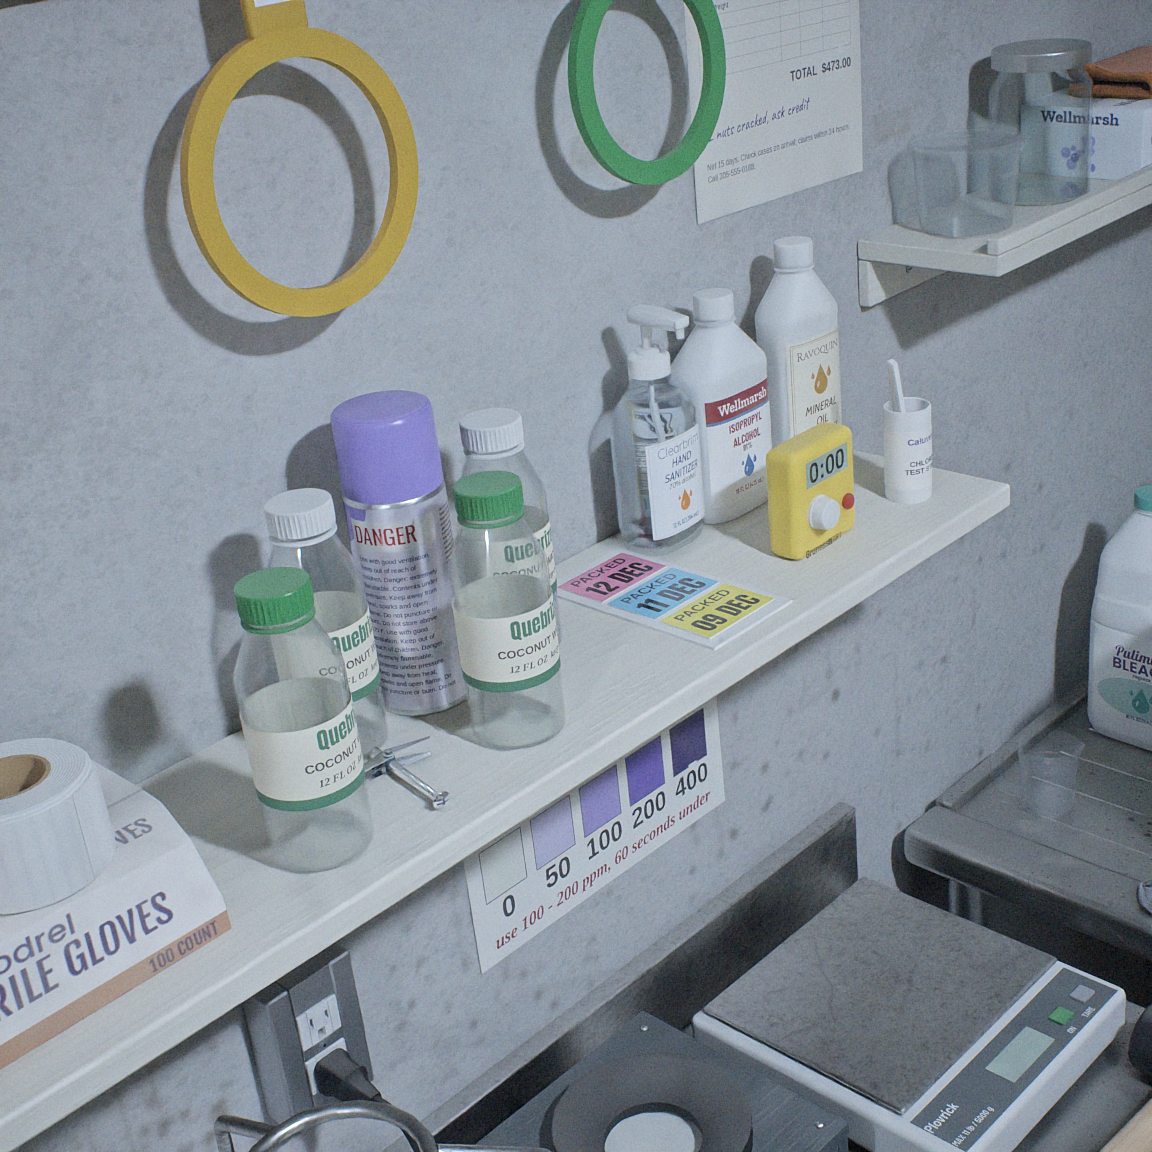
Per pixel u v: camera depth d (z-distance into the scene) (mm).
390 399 1028
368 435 996
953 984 1403
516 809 981
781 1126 1211
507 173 1143
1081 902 1576
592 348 1244
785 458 1193
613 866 1407
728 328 1258
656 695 1069
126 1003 841
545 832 1333
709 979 1490
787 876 1544
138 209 949
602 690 1082
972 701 1798
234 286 945
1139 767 1781
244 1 916
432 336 1128
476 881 1286
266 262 1019
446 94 1089
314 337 1058
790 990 1417
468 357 1156
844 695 1609
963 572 1719
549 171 1171
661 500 1237
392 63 1052
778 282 1317
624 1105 1241
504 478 982
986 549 1743
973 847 1662
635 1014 1421
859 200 1441
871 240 1443
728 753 1492
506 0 1107
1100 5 1655
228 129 978
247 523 1054
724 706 1471
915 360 1563
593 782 1362
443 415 1152
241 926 890
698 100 1263
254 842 962
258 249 1013
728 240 1328
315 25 1005
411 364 1121
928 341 1571
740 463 1290
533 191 1164
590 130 1119
